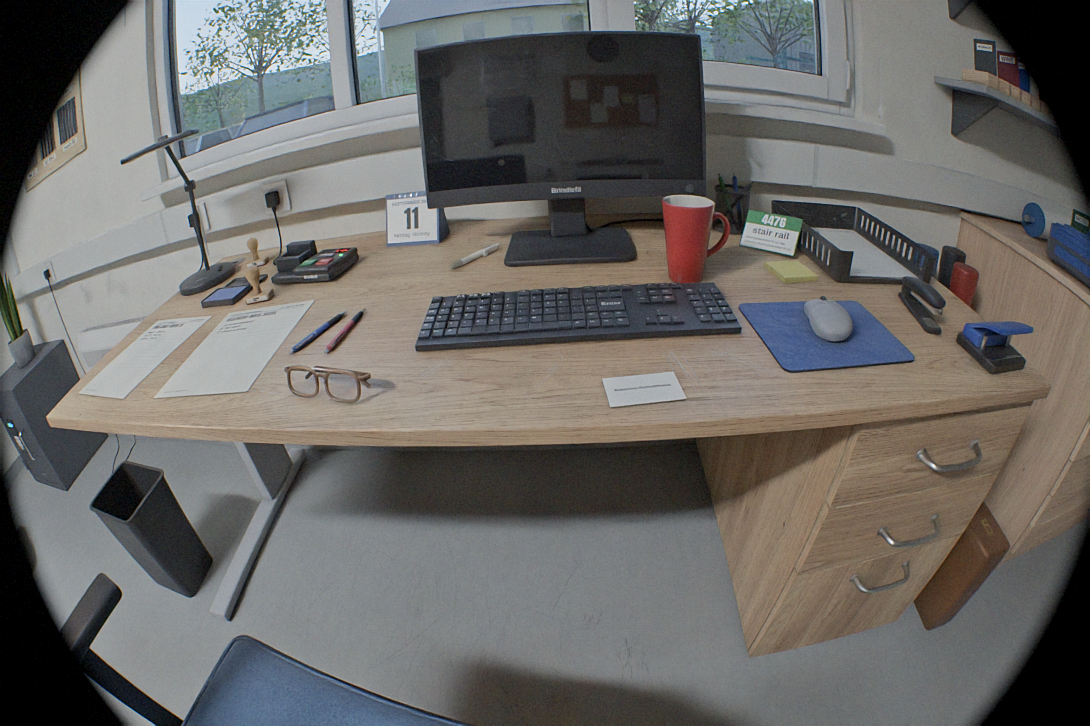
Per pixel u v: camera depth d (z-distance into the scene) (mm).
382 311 795
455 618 1086
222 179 1125
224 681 484
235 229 1209
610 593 1131
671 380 578
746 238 959
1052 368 758
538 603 1120
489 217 1208
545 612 1096
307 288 924
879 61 906
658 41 774
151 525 937
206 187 1133
